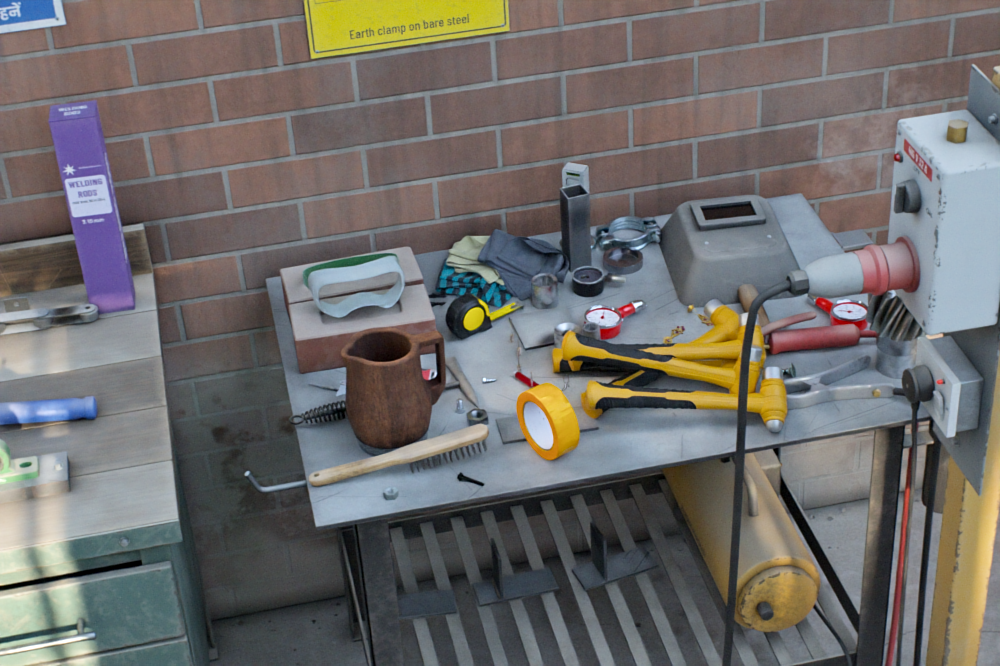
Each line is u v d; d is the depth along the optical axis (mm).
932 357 2469
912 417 2530
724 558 3094
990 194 2231
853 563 3630
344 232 3159
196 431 3328
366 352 2700
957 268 2285
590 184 3213
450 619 3222
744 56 3134
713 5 3066
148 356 2865
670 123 3178
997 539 3665
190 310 3181
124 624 2616
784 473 3701
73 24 2843
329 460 2712
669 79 3128
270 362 3278
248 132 3012
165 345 3210
